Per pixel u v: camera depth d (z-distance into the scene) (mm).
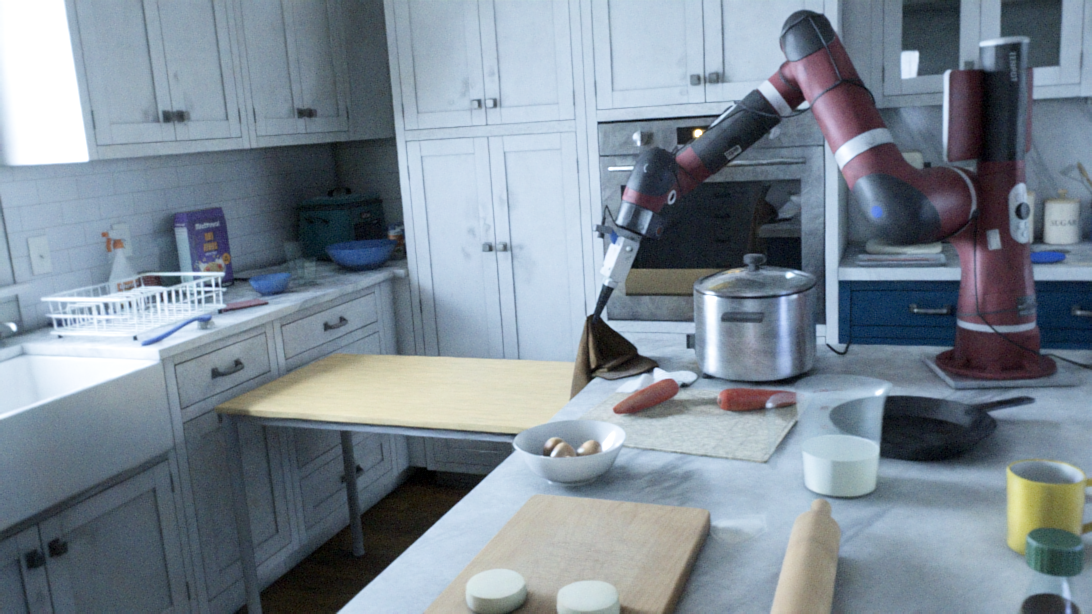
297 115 3504
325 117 3675
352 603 1061
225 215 3636
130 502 2422
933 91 3090
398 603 1054
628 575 1040
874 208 1673
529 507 1240
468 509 1301
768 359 1766
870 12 3108
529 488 1361
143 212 3243
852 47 3150
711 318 1801
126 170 3169
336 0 3737
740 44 3005
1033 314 1716
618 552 1096
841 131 1709
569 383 2601
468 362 2903
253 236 3795
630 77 3153
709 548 1139
